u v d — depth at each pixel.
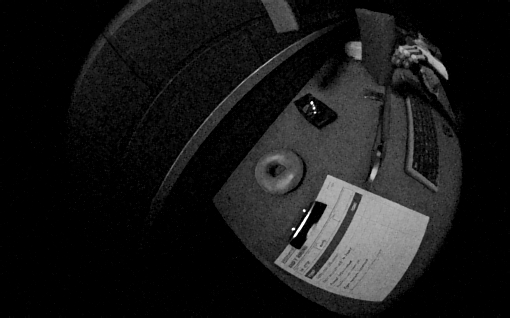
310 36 0.269
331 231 0.162
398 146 0.164
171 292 0.259
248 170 0.302
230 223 0.250
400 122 0.177
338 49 0.430
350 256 0.121
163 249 0.221
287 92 0.332
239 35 0.160
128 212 0.124
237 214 0.255
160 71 0.109
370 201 0.154
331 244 0.150
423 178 0.093
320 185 0.213
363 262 0.101
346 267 0.112
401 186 0.131
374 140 0.201
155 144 0.152
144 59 0.079
